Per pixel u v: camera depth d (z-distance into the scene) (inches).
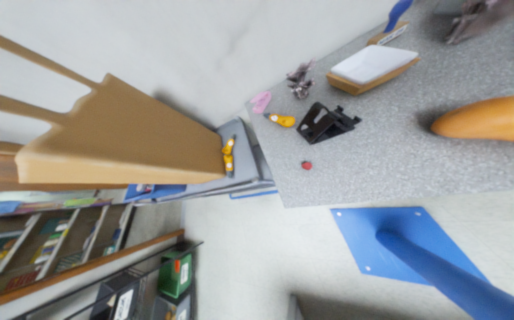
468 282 12.57
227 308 37.34
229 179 16.04
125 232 90.51
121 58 10.57
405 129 7.38
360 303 24.88
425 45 8.52
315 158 9.53
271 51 11.89
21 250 61.71
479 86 6.48
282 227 37.89
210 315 39.15
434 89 7.38
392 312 22.63
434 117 6.93
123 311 27.79
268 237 38.93
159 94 14.49
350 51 11.61
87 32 8.80
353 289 26.03
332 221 32.13
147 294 40.84
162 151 9.79
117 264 38.41
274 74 14.32
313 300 28.49
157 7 8.20
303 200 8.84
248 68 13.15
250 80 14.58
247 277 37.71
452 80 7.12
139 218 91.95
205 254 48.94
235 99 17.09
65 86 12.03
